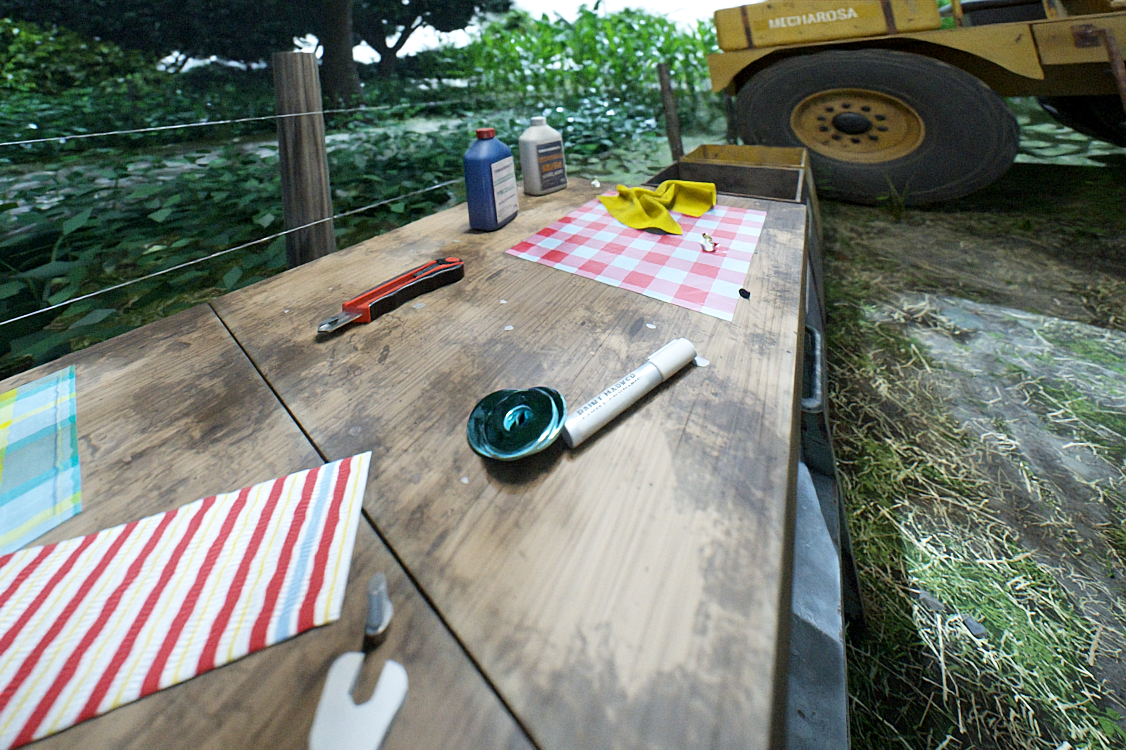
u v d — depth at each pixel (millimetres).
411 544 203
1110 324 1151
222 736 145
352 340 377
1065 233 1742
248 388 323
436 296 449
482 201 642
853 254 1683
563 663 157
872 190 2169
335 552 200
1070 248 1607
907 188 2078
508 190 690
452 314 410
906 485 752
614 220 652
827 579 473
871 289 1413
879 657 537
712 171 1773
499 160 680
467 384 311
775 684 150
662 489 221
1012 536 661
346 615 176
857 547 661
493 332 375
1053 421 862
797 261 472
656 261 496
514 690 151
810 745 358
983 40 1883
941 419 885
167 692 157
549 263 511
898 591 602
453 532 207
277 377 333
